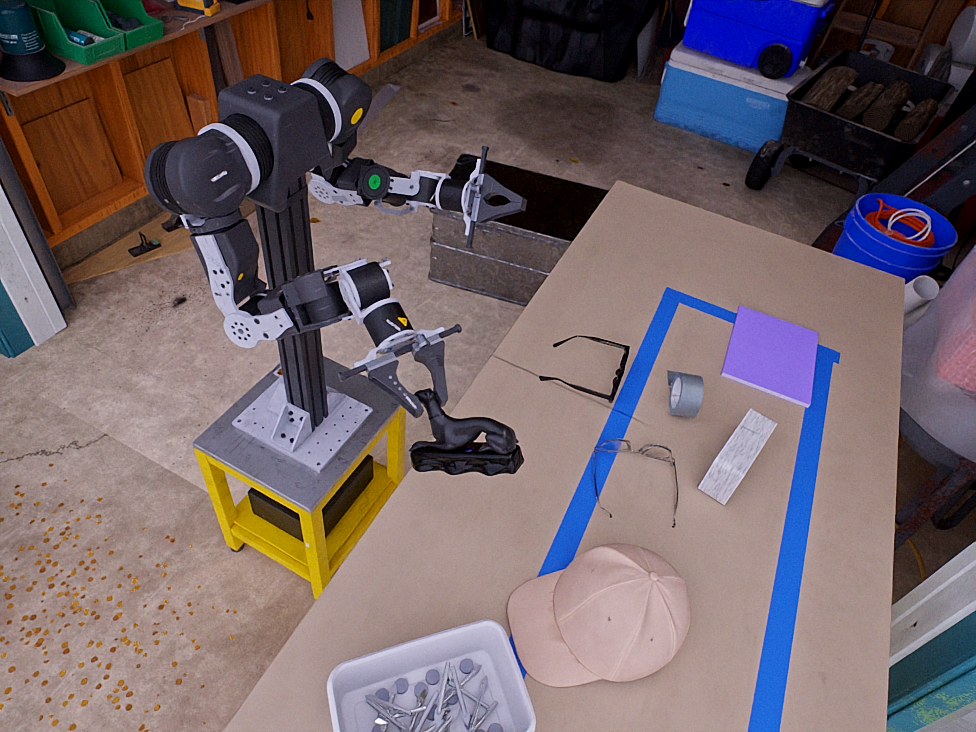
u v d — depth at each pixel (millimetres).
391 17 3689
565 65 4155
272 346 2295
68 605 1623
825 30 3813
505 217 2371
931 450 1584
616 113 3874
